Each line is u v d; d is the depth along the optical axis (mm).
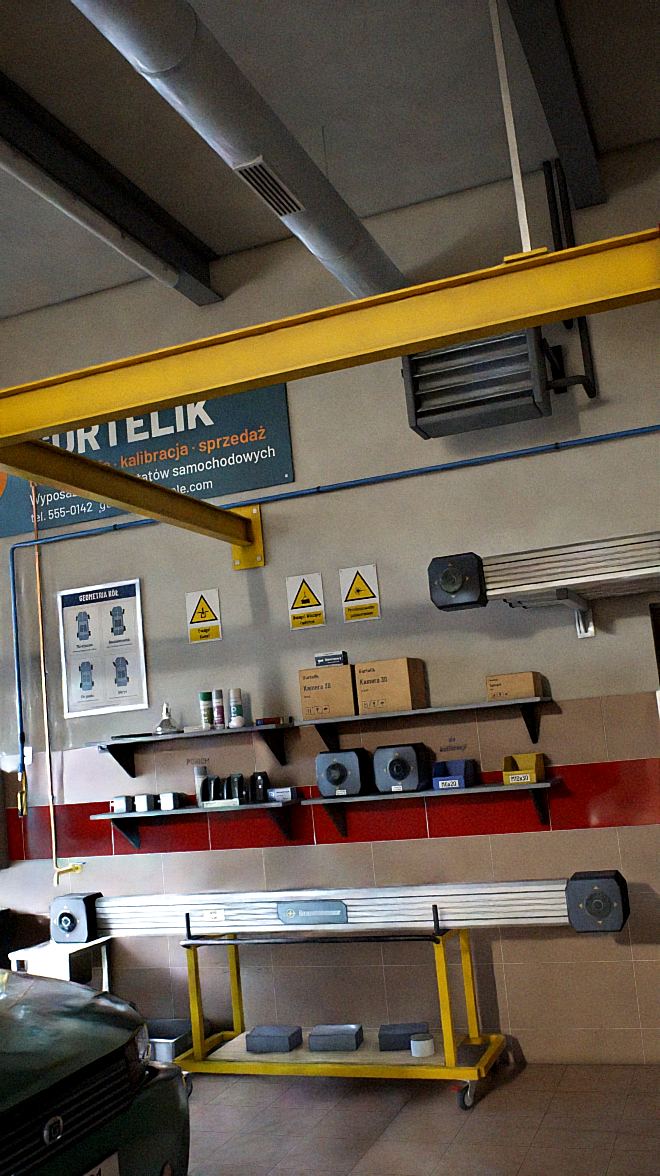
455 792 4779
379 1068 4445
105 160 4785
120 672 5829
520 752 4987
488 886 4469
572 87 4120
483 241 5312
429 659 5199
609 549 4335
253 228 5571
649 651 4821
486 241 5306
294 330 2673
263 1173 3849
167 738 5346
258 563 5575
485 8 3991
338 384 5527
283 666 5481
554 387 4734
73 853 5828
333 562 5437
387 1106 4441
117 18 2943
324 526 5475
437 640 5194
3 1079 2693
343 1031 4759
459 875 5034
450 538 5221
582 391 5053
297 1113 4457
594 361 5046
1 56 4000
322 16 3956
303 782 5372
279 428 5613
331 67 4272
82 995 3457
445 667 5166
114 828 5749
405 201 5434
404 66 4308
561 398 5087
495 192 5314
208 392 2733
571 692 4932
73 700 5923
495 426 4905
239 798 5245
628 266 2378
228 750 5544
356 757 5033
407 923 4575
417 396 4877
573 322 5102
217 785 5415
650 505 4884
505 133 4877
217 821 5527
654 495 4882
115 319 6086
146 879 5646
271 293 5727
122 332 6059
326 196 4205
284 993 5296
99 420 2873
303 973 5270
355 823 5250
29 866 5926
